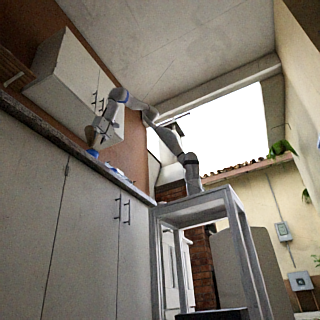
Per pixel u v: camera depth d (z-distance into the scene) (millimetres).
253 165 5366
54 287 736
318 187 2698
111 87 2069
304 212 4940
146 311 1168
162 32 2492
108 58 2692
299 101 2441
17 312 616
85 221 947
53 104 1601
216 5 2312
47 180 829
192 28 2483
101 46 2565
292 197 5178
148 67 2835
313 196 3060
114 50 2616
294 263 4596
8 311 597
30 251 696
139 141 3056
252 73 2800
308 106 2212
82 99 1601
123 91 1252
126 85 3032
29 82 1415
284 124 3474
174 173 3151
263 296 1022
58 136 892
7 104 735
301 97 2337
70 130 1836
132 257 1188
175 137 1434
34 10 1850
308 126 2392
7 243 642
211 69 2935
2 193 668
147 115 1498
